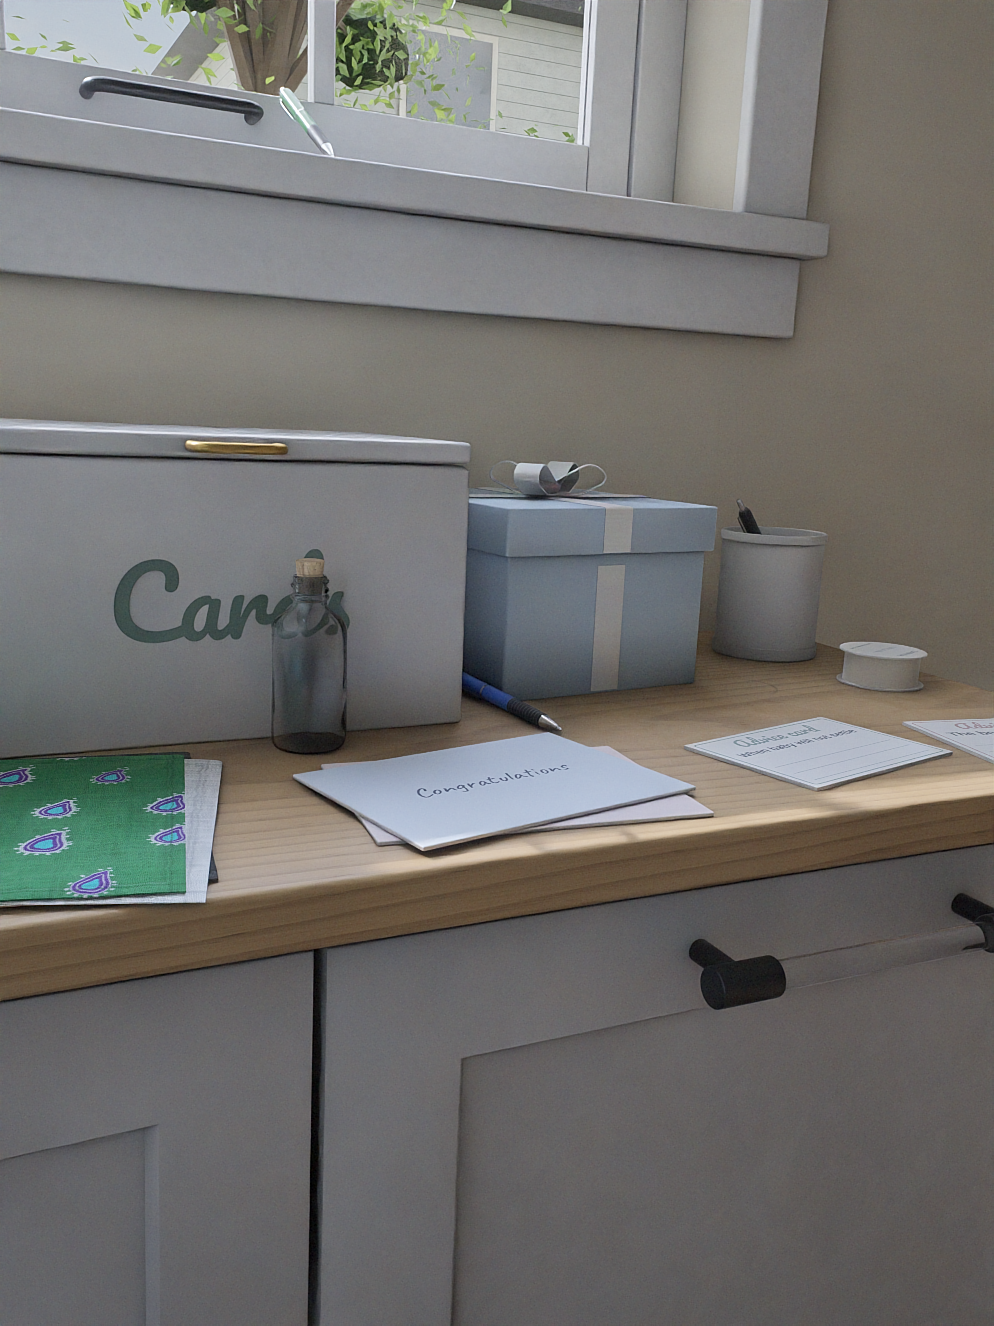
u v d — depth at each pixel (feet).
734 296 3.319
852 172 3.457
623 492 3.349
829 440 3.621
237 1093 1.552
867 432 3.678
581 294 3.118
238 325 2.806
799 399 3.542
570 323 3.172
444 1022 1.668
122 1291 1.565
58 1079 1.446
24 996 1.368
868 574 3.798
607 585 2.543
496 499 2.589
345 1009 1.595
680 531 2.601
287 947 1.491
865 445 3.685
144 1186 1.548
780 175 3.291
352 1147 1.644
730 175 3.325
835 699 2.629
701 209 3.160
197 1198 1.559
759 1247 2.066
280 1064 1.570
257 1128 1.575
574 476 2.834
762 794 1.931
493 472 3.164
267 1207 1.606
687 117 3.495
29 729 1.953
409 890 1.549
